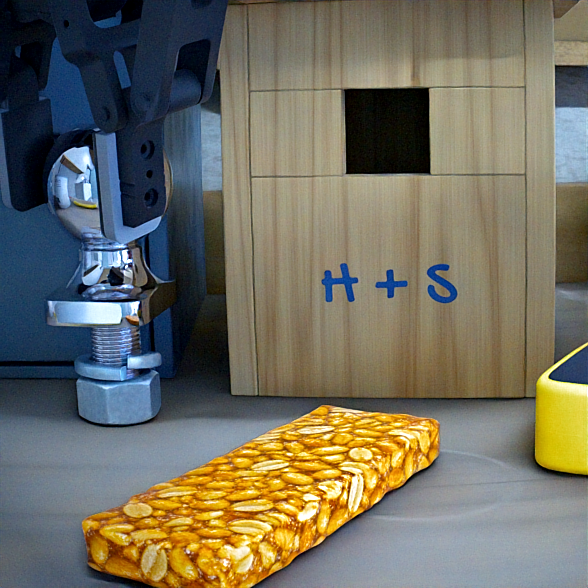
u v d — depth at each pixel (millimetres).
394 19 389
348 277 400
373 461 288
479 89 389
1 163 358
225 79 395
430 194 394
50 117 368
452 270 397
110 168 327
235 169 399
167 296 379
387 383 403
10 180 358
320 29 391
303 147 396
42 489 301
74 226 352
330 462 285
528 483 309
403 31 389
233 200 400
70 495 297
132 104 311
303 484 268
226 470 278
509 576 245
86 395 366
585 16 621
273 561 240
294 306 402
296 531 249
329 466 282
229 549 227
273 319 404
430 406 392
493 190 393
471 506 292
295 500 257
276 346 405
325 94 393
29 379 427
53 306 348
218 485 266
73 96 415
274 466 282
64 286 363
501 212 393
